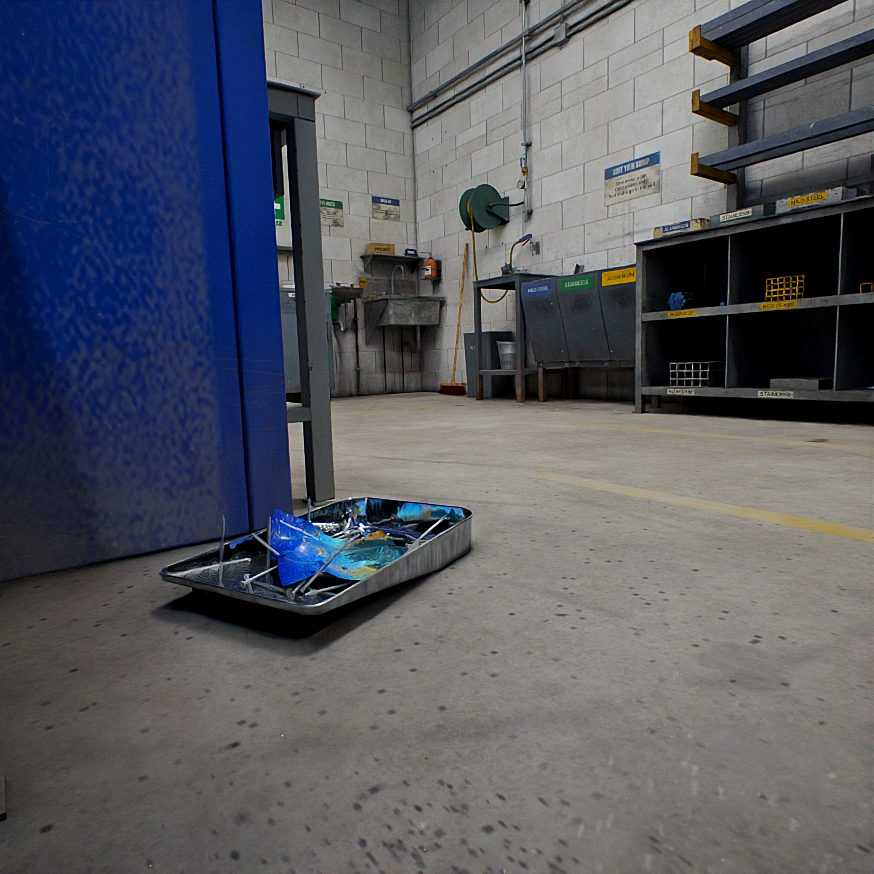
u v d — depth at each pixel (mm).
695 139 3519
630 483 1483
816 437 2146
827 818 409
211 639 707
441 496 1406
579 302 3685
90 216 943
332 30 5195
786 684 574
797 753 476
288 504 1163
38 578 933
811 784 442
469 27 4971
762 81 2835
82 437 960
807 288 2568
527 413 3389
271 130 1376
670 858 381
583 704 552
